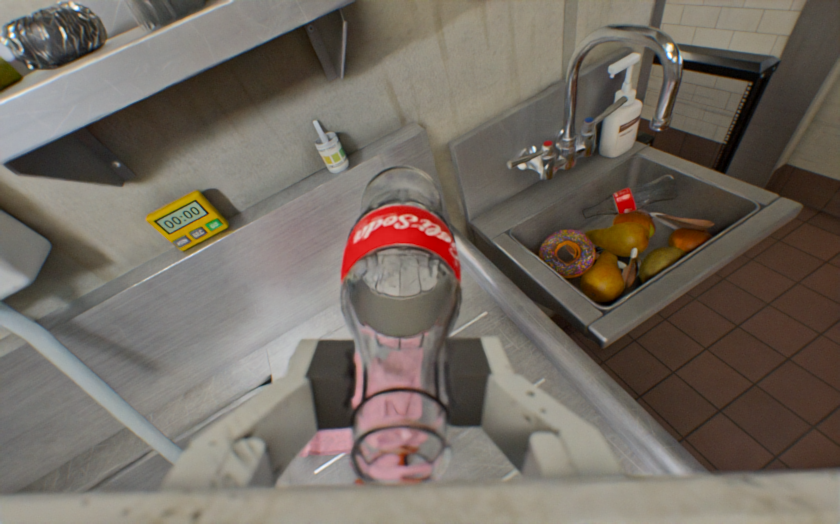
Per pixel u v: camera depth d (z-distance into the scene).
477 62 0.573
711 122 1.649
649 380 1.223
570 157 0.674
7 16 0.330
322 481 0.472
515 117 0.649
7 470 0.567
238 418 0.067
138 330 0.526
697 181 0.663
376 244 0.122
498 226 0.725
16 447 0.550
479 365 0.083
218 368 0.644
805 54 1.186
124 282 0.496
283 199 0.525
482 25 0.541
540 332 0.482
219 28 0.274
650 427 0.373
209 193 0.505
